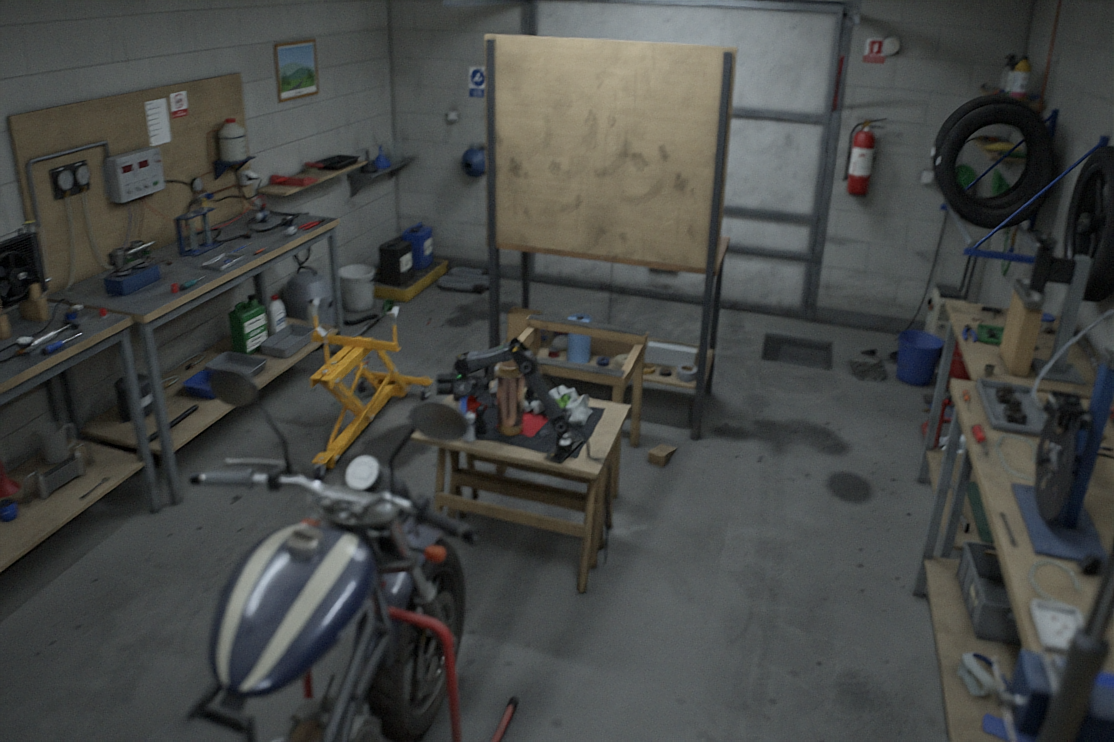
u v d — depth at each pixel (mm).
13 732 2579
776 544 3641
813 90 5527
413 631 2548
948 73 5187
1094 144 3609
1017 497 2304
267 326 5032
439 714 2751
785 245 5962
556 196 4231
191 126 4343
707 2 5517
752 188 5893
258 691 1639
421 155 6582
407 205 6782
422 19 6177
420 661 2445
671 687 2885
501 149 4234
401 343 5515
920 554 3588
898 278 5749
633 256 4214
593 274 6520
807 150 5679
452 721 2257
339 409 4665
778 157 5759
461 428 1814
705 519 3802
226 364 4525
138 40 3916
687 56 3783
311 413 4614
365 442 4346
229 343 4790
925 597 3331
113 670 2854
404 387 4726
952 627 2904
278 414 4593
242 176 4781
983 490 2373
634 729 2716
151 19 3975
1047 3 4599
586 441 3092
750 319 6064
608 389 4976
